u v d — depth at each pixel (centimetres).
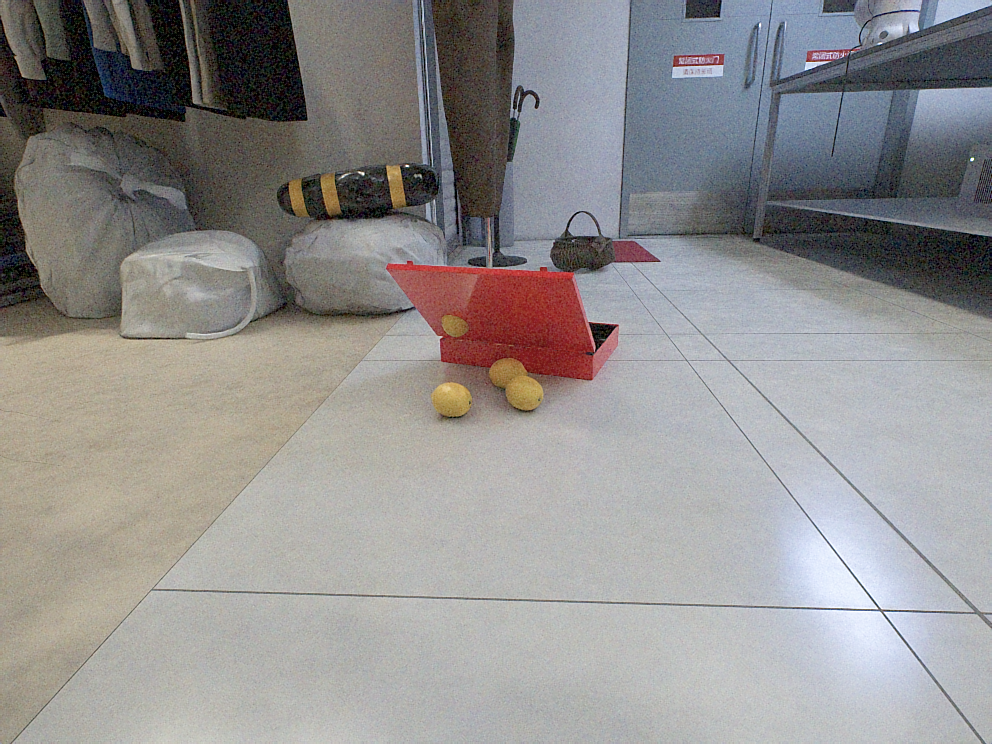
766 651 53.2
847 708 47.5
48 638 56.7
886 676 50.3
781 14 321.5
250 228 225.7
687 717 47.0
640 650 53.6
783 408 105.5
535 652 53.7
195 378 128.6
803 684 49.7
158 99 188.0
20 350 152.9
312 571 65.3
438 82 273.3
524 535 70.8
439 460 89.6
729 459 87.8
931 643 53.6
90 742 46.1
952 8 302.9
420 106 208.4
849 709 47.4
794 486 80.1
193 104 169.2
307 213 176.0
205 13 159.6
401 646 54.7
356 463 89.3
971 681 49.6
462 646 54.6
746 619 57.0
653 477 83.3
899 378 118.6
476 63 165.3
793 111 338.2
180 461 91.3
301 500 79.6
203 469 88.6
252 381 125.9
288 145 213.7
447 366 132.5
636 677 50.8
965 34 169.9
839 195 352.8
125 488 83.7
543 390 116.8
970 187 210.5
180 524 74.8
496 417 104.6
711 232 365.7
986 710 47.0
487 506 77.1
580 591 61.3
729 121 342.4
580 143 338.3
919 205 266.6
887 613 57.3
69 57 161.6
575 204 350.8
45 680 52.0
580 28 317.4
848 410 104.0
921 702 47.8
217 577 64.7
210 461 91.1
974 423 97.8
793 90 300.6
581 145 338.6
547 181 347.1
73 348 153.6
